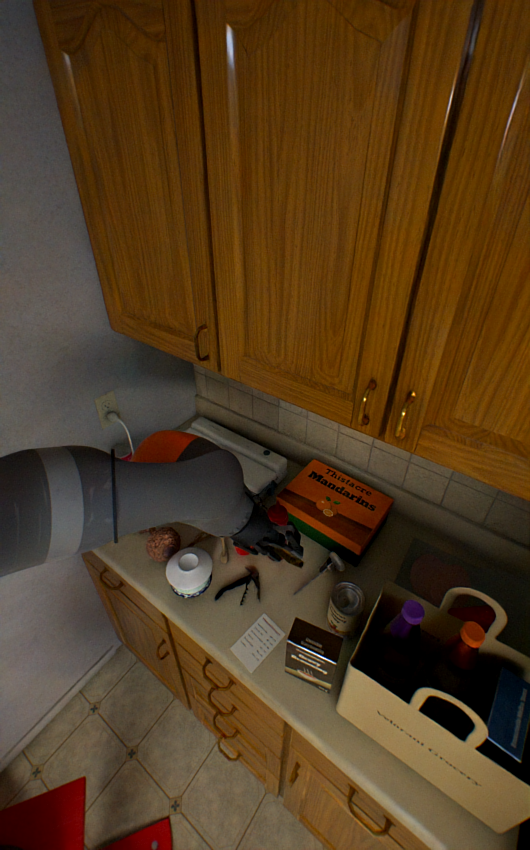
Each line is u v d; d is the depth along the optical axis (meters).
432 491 1.091
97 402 1.179
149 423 1.395
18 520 0.393
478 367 0.557
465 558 1.065
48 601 1.297
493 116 0.424
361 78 0.480
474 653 0.618
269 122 0.571
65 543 0.437
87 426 1.185
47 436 1.088
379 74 0.469
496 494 0.979
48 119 0.836
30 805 0.720
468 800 0.651
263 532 0.680
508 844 0.637
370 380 0.668
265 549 0.755
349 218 0.567
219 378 1.418
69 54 0.741
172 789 1.346
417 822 0.657
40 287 0.939
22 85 0.781
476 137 0.440
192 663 1.080
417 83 0.449
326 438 1.239
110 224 0.891
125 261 0.921
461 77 0.440
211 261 0.767
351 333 0.657
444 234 0.503
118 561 1.044
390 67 0.462
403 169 0.497
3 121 0.776
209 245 0.749
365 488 1.143
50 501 0.420
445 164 0.486
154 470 0.497
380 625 0.873
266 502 1.216
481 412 0.584
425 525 1.142
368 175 0.528
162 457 0.563
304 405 0.791
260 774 1.252
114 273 0.979
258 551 0.745
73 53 0.733
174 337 0.942
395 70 0.462
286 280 0.680
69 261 0.974
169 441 0.580
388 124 0.491
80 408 1.144
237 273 0.738
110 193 0.843
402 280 0.561
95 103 0.751
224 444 1.343
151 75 0.651
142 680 1.610
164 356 1.344
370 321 0.620
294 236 0.632
